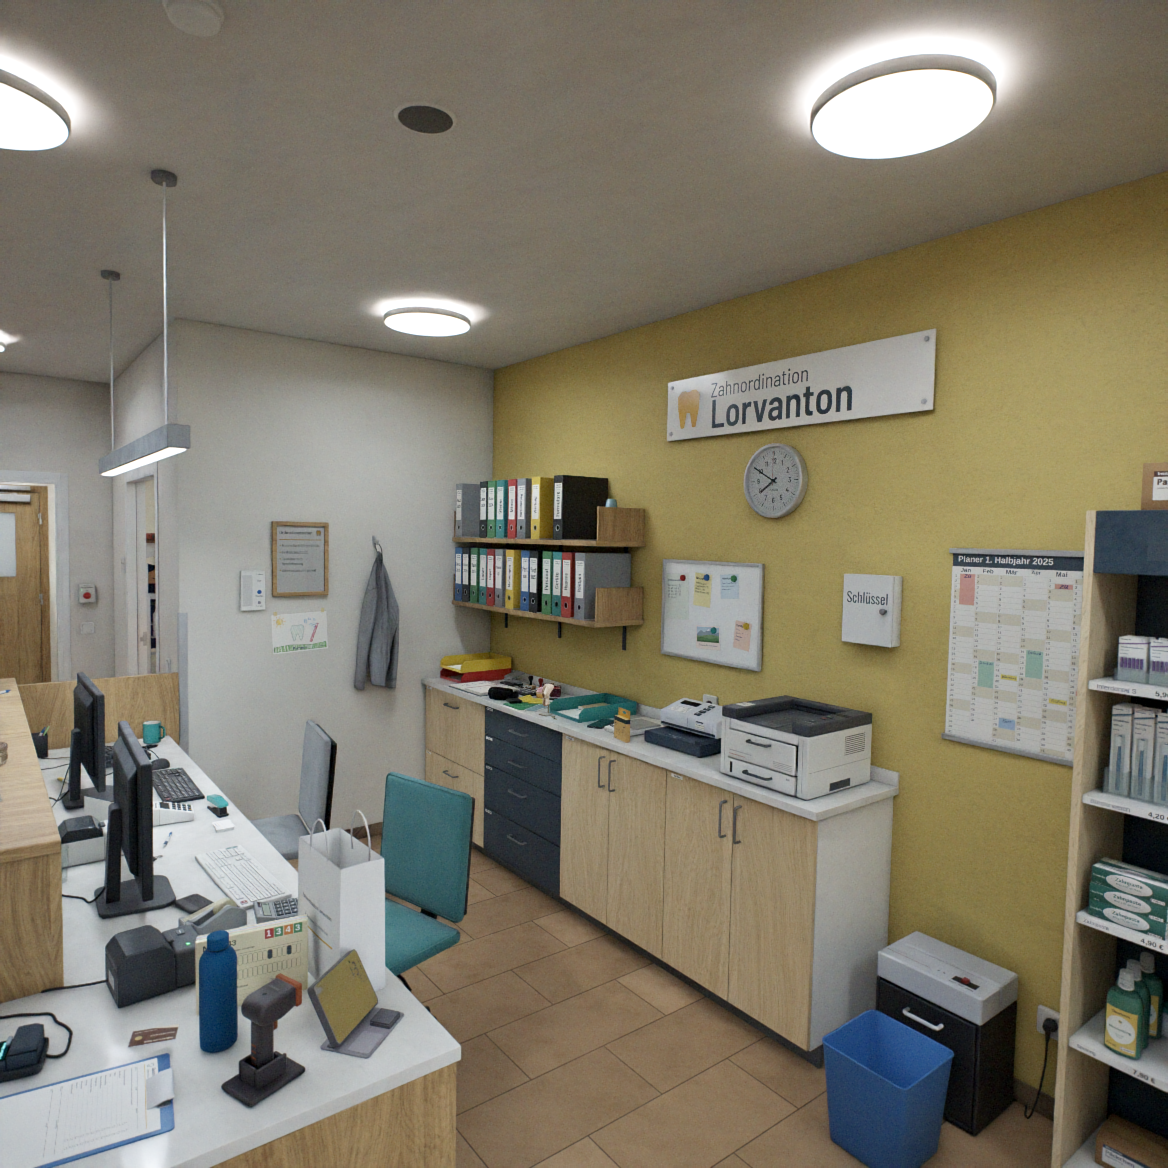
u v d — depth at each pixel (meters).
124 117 2.007
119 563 5.555
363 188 2.398
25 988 1.742
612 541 3.769
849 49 1.675
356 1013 1.653
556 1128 2.386
